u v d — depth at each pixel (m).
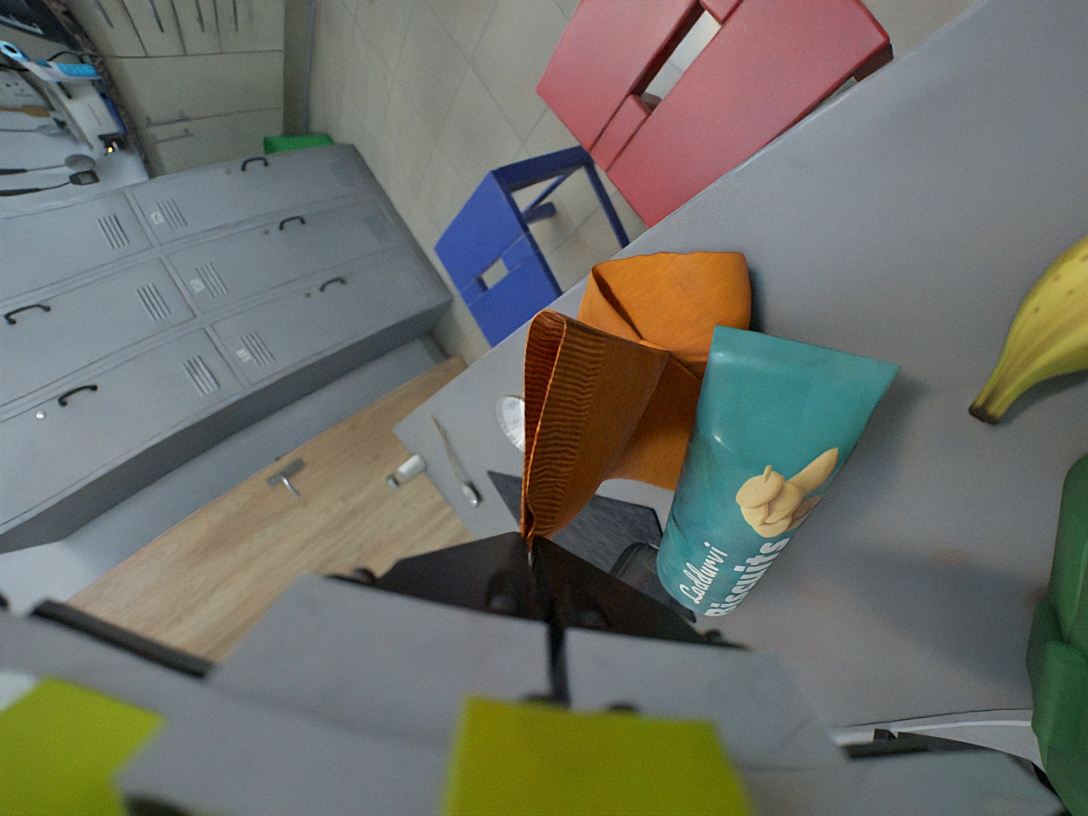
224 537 1.133
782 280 0.136
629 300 0.188
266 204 1.175
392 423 1.580
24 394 0.699
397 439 1.581
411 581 0.061
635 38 0.303
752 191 0.125
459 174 1.151
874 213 0.104
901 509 0.149
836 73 0.228
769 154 0.115
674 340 0.175
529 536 0.121
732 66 0.271
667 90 0.649
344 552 1.364
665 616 0.070
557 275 1.127
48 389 0.734
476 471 0.521
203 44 0.938
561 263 1.089
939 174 0.086
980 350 0.101
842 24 0.207
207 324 1.008
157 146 1.141
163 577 0.998
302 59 1.281
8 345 0.691
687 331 0.165
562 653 0.054
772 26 0.235
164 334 0.933
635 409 0.143
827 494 0.172
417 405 1.666
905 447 0.135
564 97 0.382
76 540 0.949
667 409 0.203
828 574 0.198
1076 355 0.068
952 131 0.079
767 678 0.052
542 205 0.950
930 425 0.124
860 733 0.245
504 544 0.099
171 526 1.138
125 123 0.957
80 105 0.927
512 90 0.858
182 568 1.037
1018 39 0.063
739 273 0.133
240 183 1.130
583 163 0.657
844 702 0.251
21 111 0.976
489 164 1.048
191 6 0.822
